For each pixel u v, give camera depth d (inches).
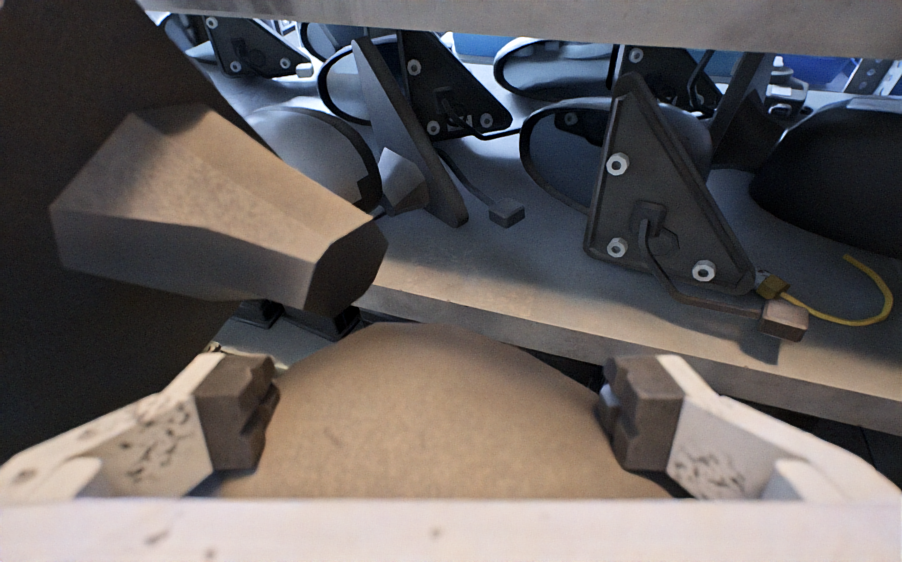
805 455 2.58
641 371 3.51
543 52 25.51
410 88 20.93
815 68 55.54
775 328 12.07
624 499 3.30
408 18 9.43
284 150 14.76
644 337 13.90
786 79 24.60
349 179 15.49
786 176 17.27
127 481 2.87
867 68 25.41
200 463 3.33
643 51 22.19
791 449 2.64
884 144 14.87
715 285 13.99
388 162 17.70
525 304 15.10
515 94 27.30
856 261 15.74
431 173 16.03
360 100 24.73
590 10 8.29
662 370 3.52
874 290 14.96
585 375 21.65
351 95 24.66
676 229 13.80
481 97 21.54
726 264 13.51
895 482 19.48
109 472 2.76
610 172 13.72
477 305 15.12
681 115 15.30
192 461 3.27
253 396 3.44
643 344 13.71
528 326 14.84
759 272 14.70
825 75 56.06
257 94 29.02
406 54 20.02
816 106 25.36
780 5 7.39
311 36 31.17
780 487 2.47
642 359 3.68
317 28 30.68
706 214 12.95
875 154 15.05
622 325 14.28
